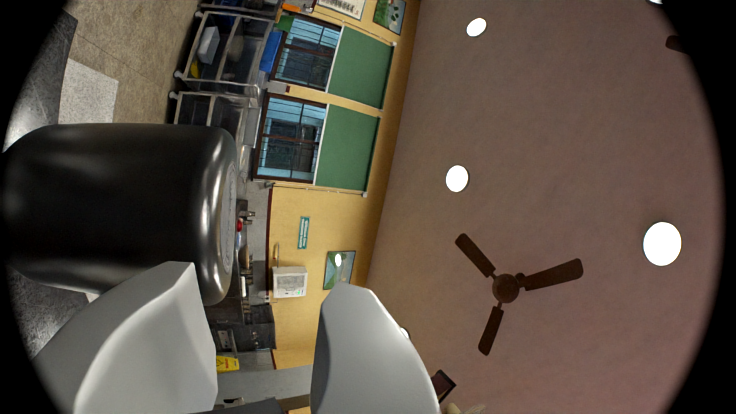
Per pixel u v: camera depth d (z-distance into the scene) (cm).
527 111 137.5
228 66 156.9
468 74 190.6
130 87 64.2
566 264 86.6
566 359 89.2
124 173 5.4
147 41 60.8
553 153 120.9
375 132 287.2
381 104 276.4
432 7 224.4
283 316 308.4
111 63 40.3
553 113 115.9
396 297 292.0
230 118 197.1
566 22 79.0
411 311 261.6
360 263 349.8
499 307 125.1
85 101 18.8
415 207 271.0
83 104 18.5
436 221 238.1
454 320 200.0
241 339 233.6
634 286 57.5
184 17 87.5
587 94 85.4
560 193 117.3
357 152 286.0
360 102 264.6
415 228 268.9
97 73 19.4
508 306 149.1
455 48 201.2
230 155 10.9
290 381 229.4
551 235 123.1
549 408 83.2
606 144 79.6
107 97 27.0
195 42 110.7
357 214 318.4
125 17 33.2
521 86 138.1
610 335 64.5
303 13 187.3
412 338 253.0
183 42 106.9
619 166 72.3
